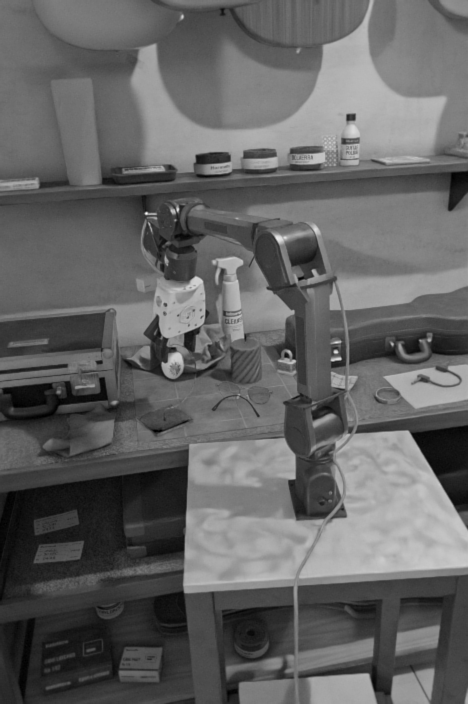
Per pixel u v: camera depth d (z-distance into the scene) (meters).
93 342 1.321
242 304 1.678
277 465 1.064
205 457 1.097
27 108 1.388
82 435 1.197
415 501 0.957
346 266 1.692
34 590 1.286
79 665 1.487
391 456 1.074
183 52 1.404
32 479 1.134
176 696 1.456
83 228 1.517
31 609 1.258
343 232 1.651
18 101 1.379
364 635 1.590
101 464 1.150
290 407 0.900
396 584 0.837
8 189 1.333
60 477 1.144
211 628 0.852
